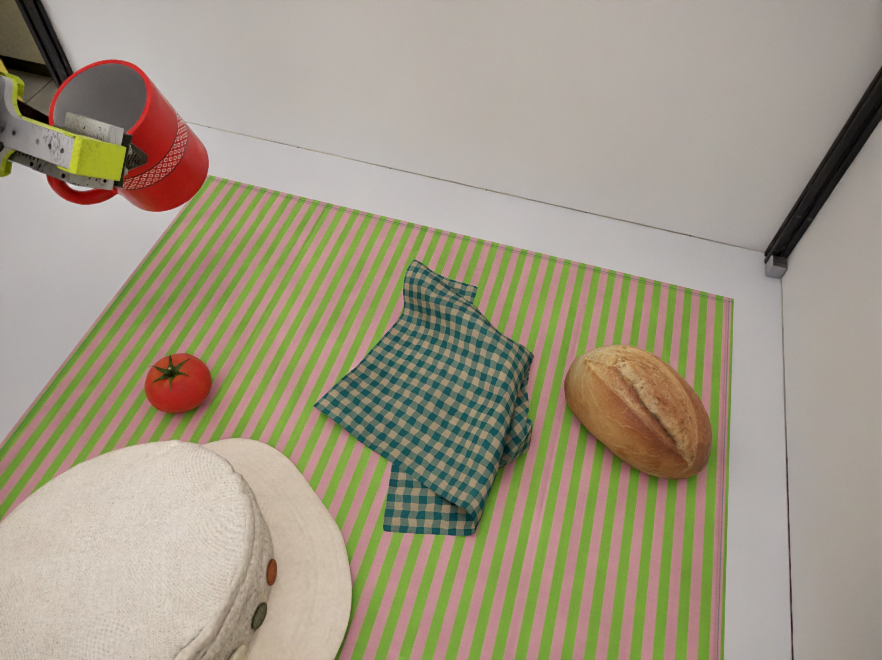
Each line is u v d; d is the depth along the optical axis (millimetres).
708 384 679
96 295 714
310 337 693
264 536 495
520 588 550
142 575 410
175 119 515
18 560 412
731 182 736
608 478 612
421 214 811
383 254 767
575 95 707
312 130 847
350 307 719
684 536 583
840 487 522
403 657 515
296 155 866
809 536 552
